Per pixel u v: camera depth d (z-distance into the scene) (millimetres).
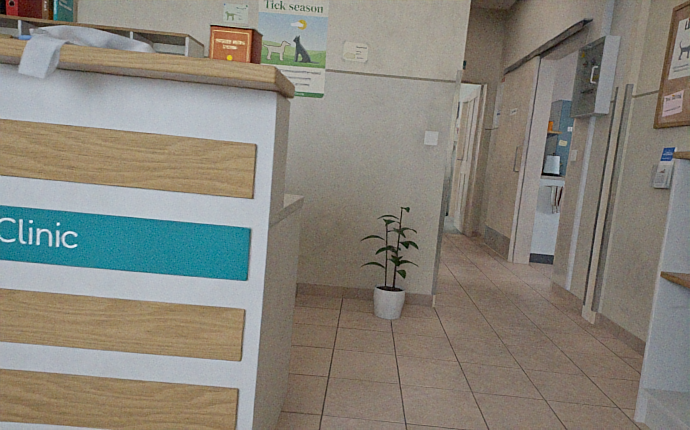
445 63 3038
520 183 4956
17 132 1157
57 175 1167
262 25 3025
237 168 1160
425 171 3116
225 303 1211
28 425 1254
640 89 2996
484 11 6303
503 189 5445
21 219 1180
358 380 2072
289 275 1644
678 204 1866
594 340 2895
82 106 1160
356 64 3045
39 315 1208
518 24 5738
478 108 6596
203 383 1236
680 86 2593
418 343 2552
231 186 1165
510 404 2004
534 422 1883
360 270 3197
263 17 3019
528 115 4877
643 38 3007
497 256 5324
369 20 3014
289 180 3134
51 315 1207
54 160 1163
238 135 1163
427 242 3170
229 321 1204
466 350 2527
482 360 2421
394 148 3101
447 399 1988
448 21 3009
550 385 2222
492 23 6319
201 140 1153
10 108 1163
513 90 5460
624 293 2956
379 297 2866
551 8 4689
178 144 1155
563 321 3203
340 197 3142
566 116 5963
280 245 1396
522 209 4990
